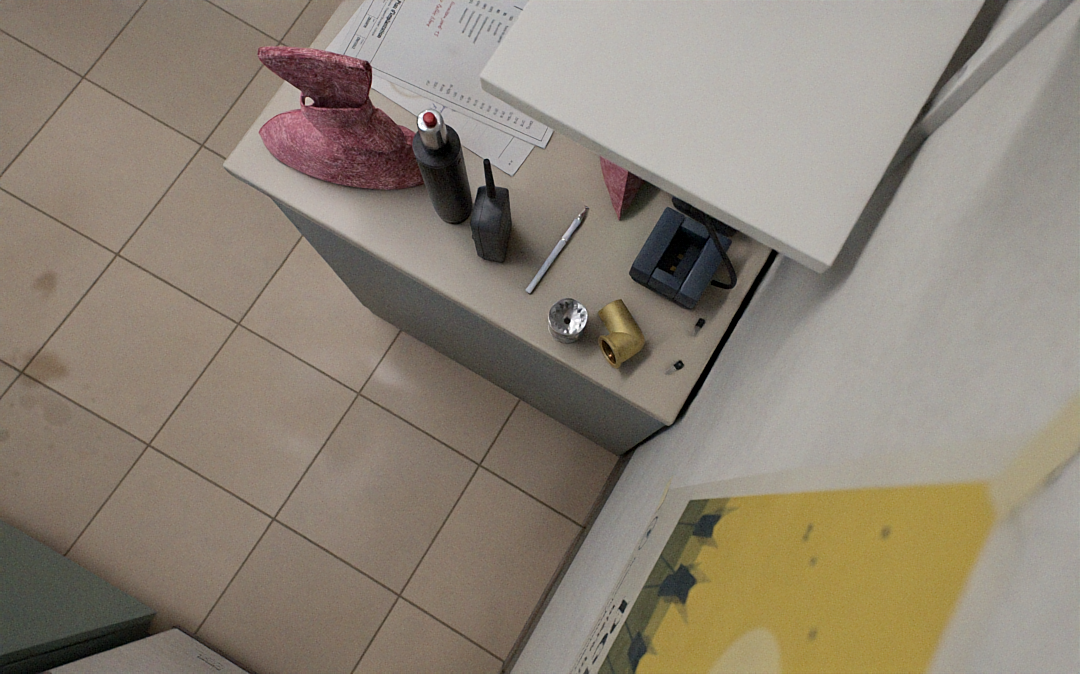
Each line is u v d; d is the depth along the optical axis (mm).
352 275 1364
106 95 1851
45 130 1831
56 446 1684
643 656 477
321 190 1027
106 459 1680
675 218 972
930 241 397
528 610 1626
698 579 450
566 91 534
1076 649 154
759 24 546
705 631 382
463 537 1654
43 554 1496
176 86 1860
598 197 1030
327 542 1649
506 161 1037
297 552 1644
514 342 1105
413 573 1638
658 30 544
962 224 365
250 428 1696
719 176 523
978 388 252
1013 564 184
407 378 1723
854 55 542
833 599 264
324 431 1697
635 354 986
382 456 1687
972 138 438
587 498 1674
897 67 540
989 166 379
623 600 655
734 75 538
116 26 1888
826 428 379
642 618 541
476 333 1212
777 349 627
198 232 1787
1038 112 359
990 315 276
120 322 1741
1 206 1792
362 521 1659
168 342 1733
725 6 549
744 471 494
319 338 1740
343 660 1602
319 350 1734
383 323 1749
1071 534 173
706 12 548
